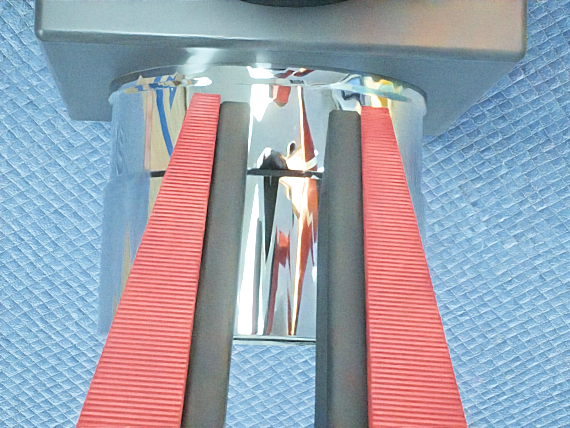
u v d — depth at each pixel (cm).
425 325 7.7
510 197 19.1
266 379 21.1
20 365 20.8
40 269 19.7
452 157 18.7
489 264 19.8
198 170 8.8
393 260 8.1
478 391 21.3
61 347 20.6
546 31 17.6
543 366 21.0
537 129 18.5
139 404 7.0
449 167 18.8
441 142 18.6
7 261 19.6
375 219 8.5
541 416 21.7
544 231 19.5
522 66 17.9
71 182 18.8
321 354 8.2
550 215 19.3
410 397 7.2
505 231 19.5
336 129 9.4
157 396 7.1
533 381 21.2
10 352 20.6
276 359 20.8
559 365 21.0
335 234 8.5
